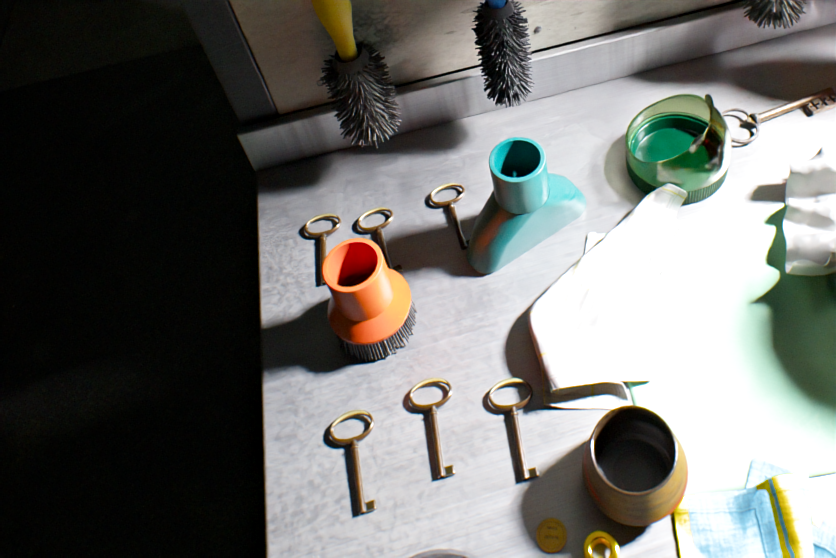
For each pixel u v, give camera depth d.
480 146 0.851
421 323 0.713
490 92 0.805
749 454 0.609
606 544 0.572
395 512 0.605
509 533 0.588
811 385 0.640
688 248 0.738
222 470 1.501
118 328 1.736
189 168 2.041
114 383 1.646
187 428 1.564
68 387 1.650
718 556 0.561
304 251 0.780
